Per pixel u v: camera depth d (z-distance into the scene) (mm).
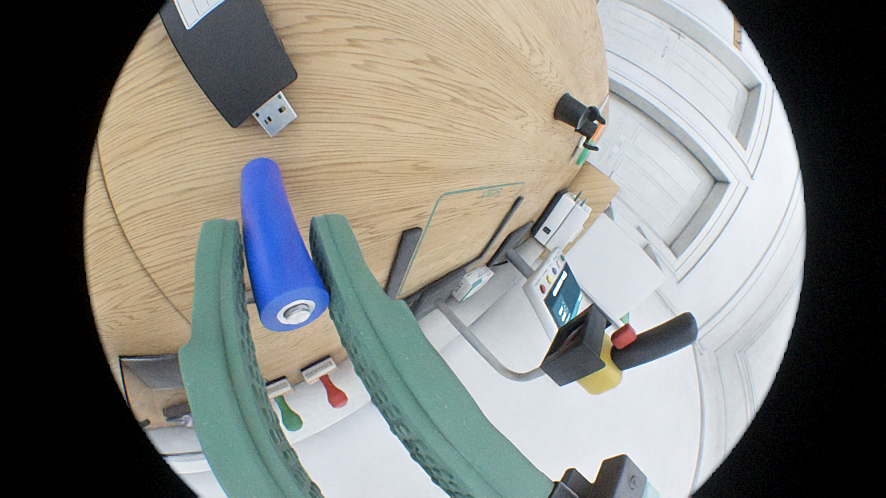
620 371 154
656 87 959
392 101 86
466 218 243
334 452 208
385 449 249
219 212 56
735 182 583
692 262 1059
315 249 54
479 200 234
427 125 111
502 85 125
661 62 934
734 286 654
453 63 90
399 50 68
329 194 98
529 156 248
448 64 88
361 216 126
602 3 1019
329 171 89
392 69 74
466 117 127
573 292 522
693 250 1047
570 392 452
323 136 75
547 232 652
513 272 663
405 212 155
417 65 79
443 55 83
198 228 50
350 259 50
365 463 213
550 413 390
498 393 412
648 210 1571
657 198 1475
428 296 304
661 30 715
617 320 745
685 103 801
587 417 387
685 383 548
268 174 56
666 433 286
